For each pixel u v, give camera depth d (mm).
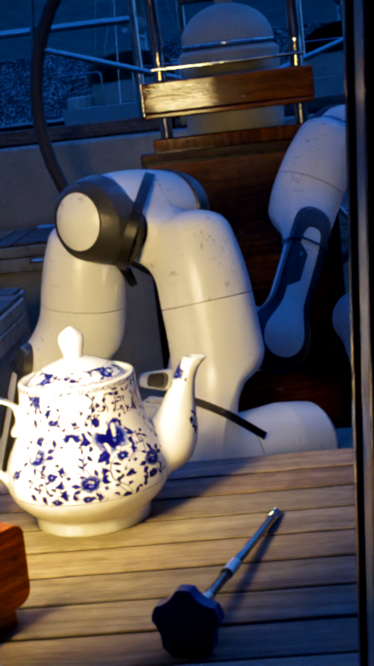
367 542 477
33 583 911
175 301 1368
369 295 418
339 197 1845
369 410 437
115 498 969
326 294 2259
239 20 2269
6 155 3437
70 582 904
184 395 1028
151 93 2149
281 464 1118
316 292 2260
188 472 1127
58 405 969
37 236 3201
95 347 1498
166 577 893
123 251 1369
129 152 3410
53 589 895
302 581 859
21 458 990
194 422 1032
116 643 796
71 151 3421
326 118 1858
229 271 1365
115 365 1013
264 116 2303
